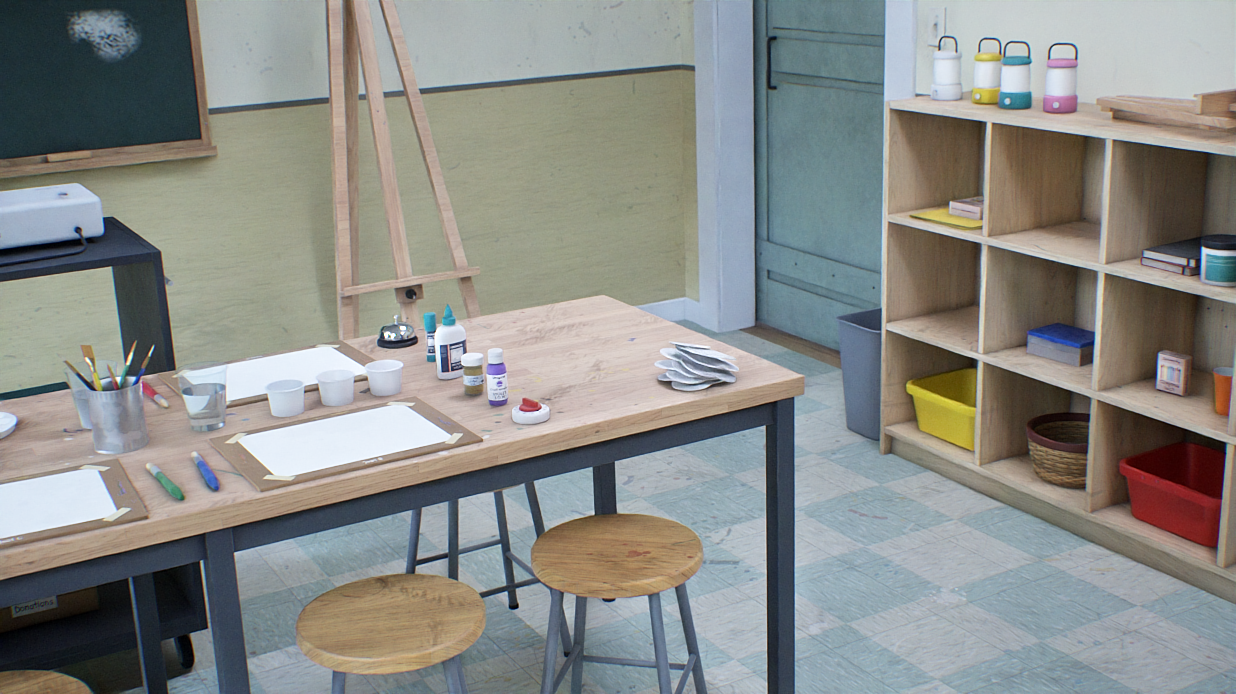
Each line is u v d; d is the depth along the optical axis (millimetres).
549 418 2538
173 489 2240
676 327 3068
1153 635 3247
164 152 4669
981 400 3961
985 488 4046
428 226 5267
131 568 2176
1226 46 3531
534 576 3283
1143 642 3218
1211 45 3567
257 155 4898
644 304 5810
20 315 4634
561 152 5470
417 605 2487
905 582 3544
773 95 5452
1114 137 3411
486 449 2416
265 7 4800
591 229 5610
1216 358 3684
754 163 5628
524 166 5406
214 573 2231
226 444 2450
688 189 5748
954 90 4023
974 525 3855
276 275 5025
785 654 2865
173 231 4815
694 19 5472
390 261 5224
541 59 5342
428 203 5247
